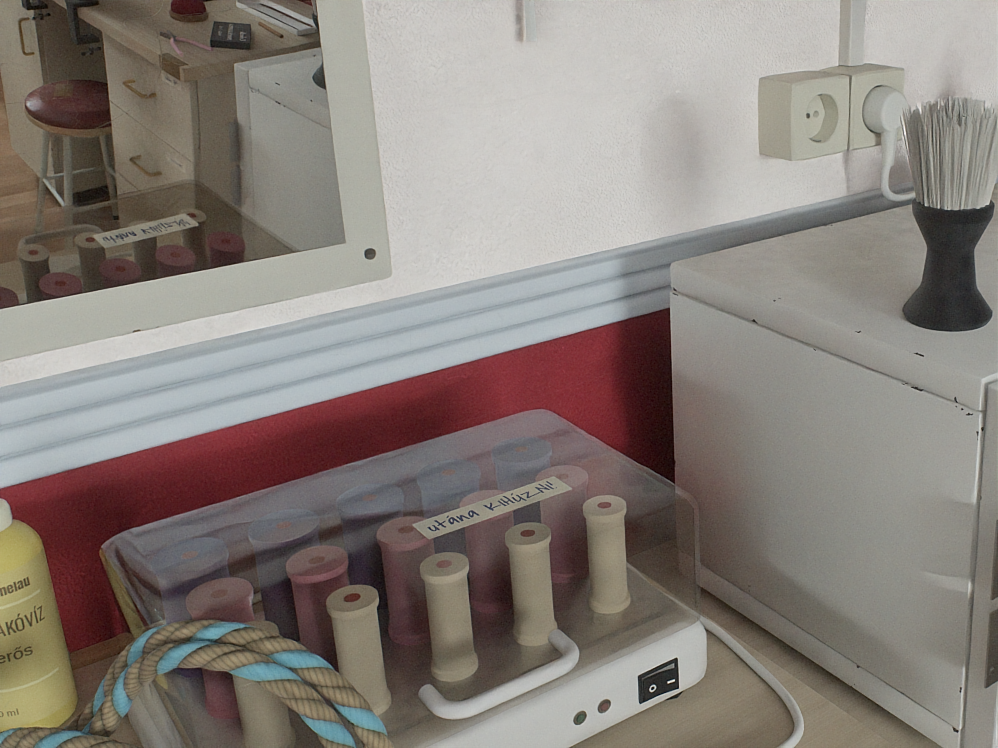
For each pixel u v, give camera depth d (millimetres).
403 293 830
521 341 889
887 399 727
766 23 977
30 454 695
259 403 772
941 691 749
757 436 834
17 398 680
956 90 1150
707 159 974
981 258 873
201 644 517
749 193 1013
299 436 808
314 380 796
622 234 938
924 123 703
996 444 671
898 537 747
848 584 795
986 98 1182
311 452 816
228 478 783
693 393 881
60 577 731
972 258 736
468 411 889
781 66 1000
